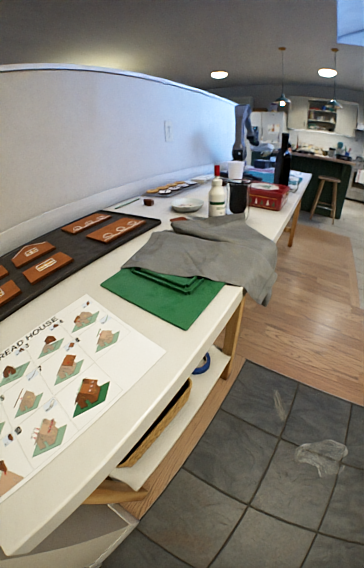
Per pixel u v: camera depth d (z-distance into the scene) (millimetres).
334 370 917
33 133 507
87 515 308
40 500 110
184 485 590
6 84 361
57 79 477
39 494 114
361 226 2544
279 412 797
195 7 1183
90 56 2050
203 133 1265
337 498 438
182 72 3315
